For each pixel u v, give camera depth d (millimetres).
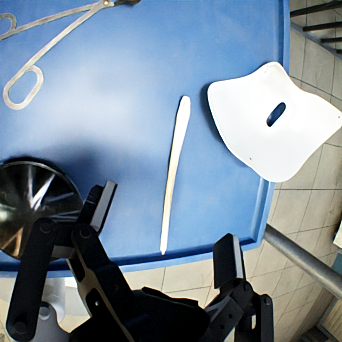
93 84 229
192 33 246
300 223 1441
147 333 82
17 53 191
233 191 325
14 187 207
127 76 238
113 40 222
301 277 1684
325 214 1535
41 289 80
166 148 275
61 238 106
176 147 269
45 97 215
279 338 2003
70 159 242
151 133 264
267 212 340
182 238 318
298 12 838
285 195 1306
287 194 1310
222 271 154
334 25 819
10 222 214
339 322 2039
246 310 137
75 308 710
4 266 239
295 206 1369
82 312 724
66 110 227
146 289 107
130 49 230
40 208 222
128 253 297
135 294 102
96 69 225
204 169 299
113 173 262
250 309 135
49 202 224
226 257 158
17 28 180
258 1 258
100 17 209
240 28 262
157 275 1155
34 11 183
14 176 204
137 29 226
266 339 112
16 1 171
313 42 1093
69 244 106
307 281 1755
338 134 1354
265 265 1435
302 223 1450
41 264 87
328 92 1225
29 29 188
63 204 229
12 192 207
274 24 275
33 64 201
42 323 75
